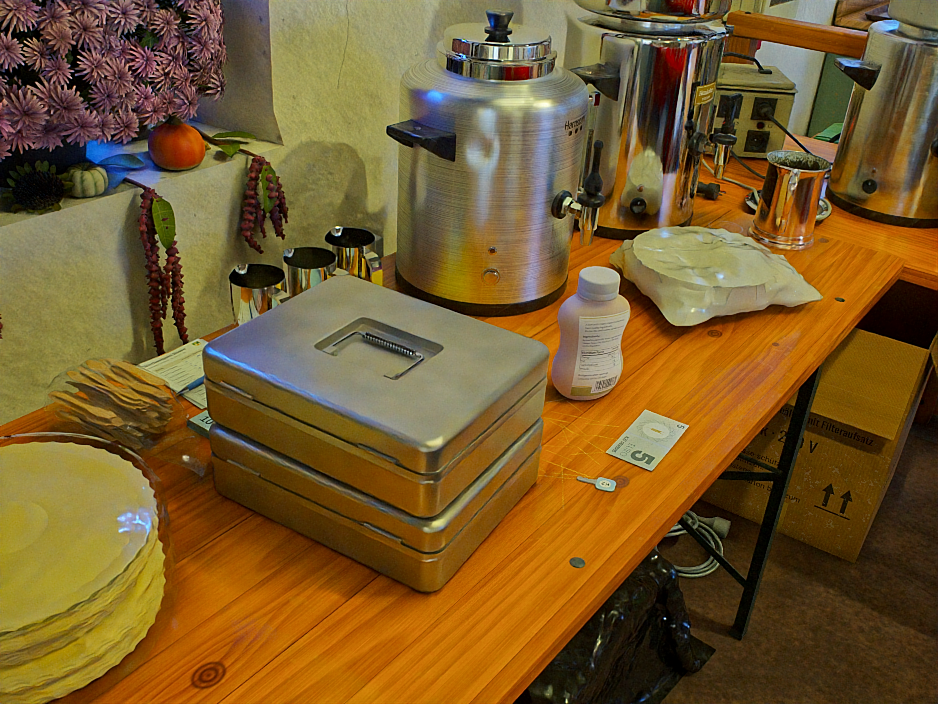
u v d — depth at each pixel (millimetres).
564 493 1069
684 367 1333
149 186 1331
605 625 1581
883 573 2113
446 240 1382
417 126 1310
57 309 1280
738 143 2262
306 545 970
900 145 1879
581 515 1037
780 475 1709
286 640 859
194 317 1485
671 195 1697
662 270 1451
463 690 822
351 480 905
